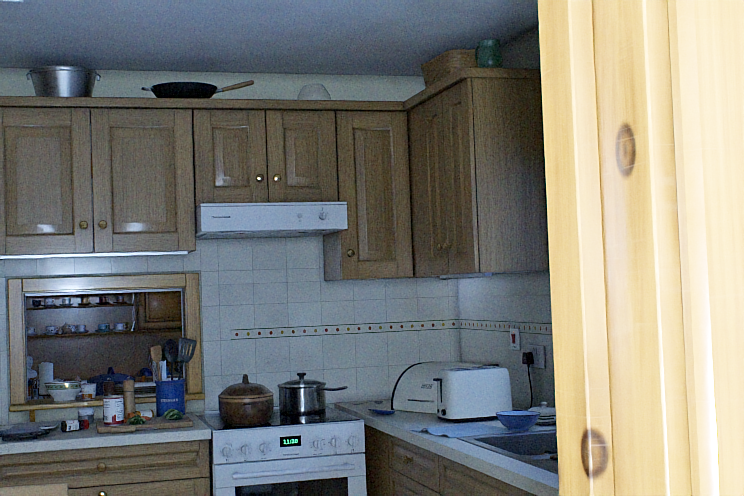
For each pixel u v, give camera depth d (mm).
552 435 3591
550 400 4036
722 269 418
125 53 4287
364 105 4535
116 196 4262
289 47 4290
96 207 4233
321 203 4335
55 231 4192
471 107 3923
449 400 3930
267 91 4774
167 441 3975
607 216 465
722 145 421
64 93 4263
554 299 491
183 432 3993
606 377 466
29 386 7504
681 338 429
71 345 8306
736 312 419
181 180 4330
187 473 4024
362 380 4822
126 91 4604
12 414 4412
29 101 4161
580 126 468
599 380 465
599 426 464
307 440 4121
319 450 4132
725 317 417
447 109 4130
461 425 3747
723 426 415
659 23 434
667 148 432
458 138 4026
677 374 428
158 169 4308
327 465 4132
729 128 422
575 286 470
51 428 4154
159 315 8243
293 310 4750
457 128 4034
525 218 3959
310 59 4525
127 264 4562
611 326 464
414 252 4574
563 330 483
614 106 457
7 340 4421
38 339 7993
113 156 4268
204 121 4367
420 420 4043
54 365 8264
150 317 8224
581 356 466
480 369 3974
